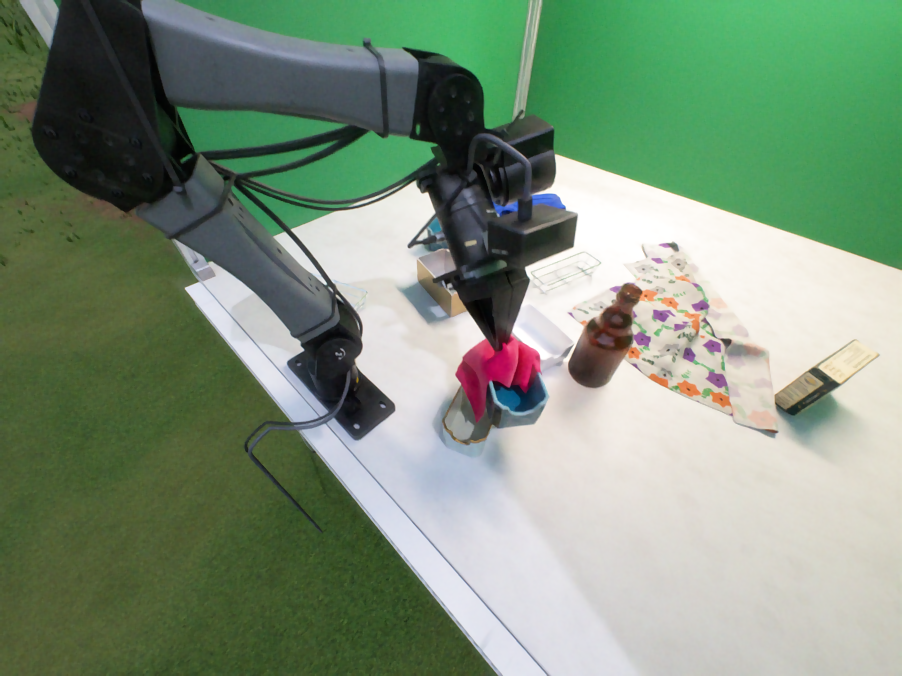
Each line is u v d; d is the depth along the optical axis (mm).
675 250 817
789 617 366
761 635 356
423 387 548
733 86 819
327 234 833
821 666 341
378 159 916
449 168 322
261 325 629
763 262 795
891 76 667
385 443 485
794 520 430
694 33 818
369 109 272
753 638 354
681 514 431
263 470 515
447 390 545
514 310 393
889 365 599
